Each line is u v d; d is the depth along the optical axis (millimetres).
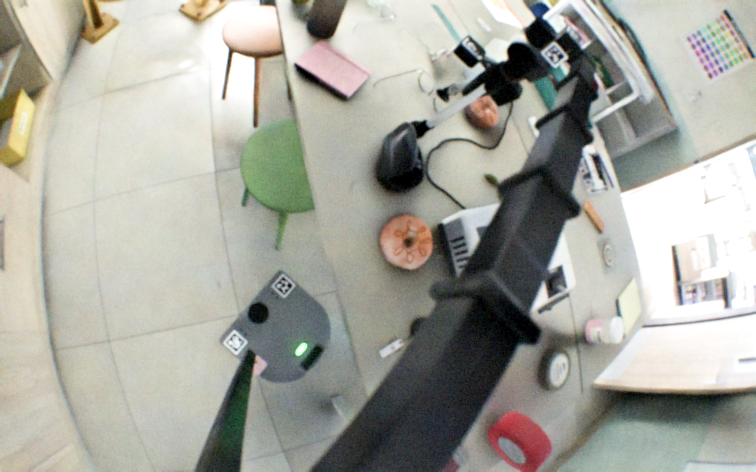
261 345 971
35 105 748
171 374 968
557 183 195
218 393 1015
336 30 629
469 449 524
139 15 1162
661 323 1775
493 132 718
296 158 841
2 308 471
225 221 1164
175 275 1055
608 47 1160
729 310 1145
